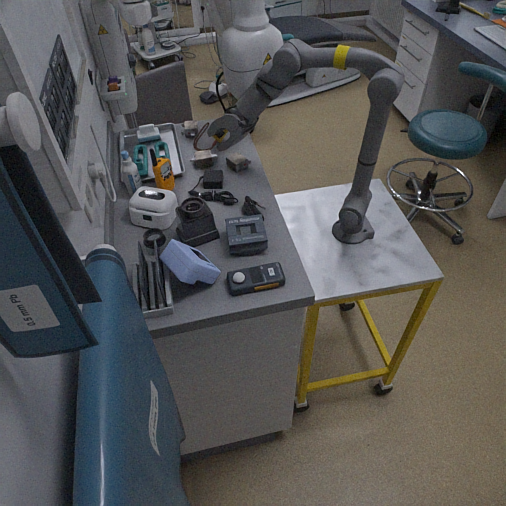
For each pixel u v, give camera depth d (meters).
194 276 0.858
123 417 0.452
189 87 3.496
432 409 1.612
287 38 1.095
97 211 0.964
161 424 0.666
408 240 1.194
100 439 0.414
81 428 0.424
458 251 2.161
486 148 2.775
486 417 1.580
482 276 2.045
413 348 1.794
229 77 1.092
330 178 2.610
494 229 2.260
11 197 0.275
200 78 3.603
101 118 1.250
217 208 1.101
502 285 2.003
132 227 1.061
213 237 1.013
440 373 1.712
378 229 1.228
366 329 1.864
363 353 1.785
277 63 0.925
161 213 1.032
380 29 4.076
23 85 0.466
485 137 1.868
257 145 2.886
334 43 3.443
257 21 1.005
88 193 0.872
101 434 0.418
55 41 0.670
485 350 1.774
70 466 0.528
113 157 1.262
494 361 1.737
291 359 1.103
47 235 0.353
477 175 2.582
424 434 1.549
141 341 0.646
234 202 1.101
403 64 2.851
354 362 1.758
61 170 0.555
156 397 0.656
